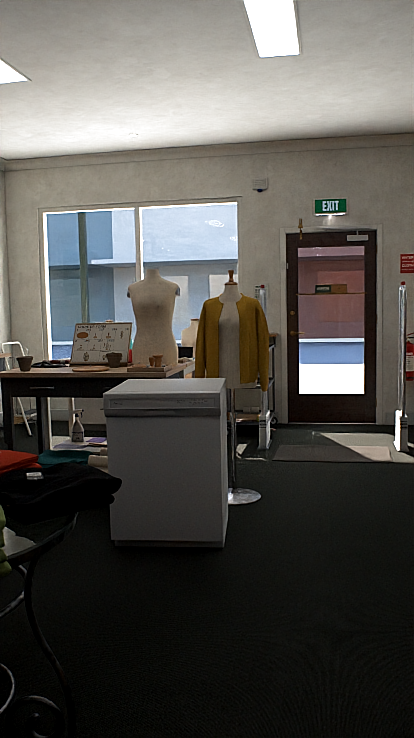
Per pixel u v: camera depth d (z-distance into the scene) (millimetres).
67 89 4987
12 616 2737
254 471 5097
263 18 3788
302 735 1928
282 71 4704
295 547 3476
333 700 2101
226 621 2668
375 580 3028
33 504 1771
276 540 3588
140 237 7256
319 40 4139
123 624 2658
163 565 3271
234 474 4386
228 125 6132
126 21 3801
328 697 2118
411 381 6826
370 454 5547
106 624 2659
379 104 5526
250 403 7174
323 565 3223
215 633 2570
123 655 2414
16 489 1892
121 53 4296
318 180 6790
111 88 4998
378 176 6672
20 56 4285
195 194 7047
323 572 3138
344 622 2631
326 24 3893
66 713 2058
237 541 3587
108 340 4662
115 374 4150
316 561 3277
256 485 4699
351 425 6915
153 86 4979
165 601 2864
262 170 6887
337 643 2466
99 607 2815
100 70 4601
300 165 6808
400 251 6710
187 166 7031
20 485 1905
